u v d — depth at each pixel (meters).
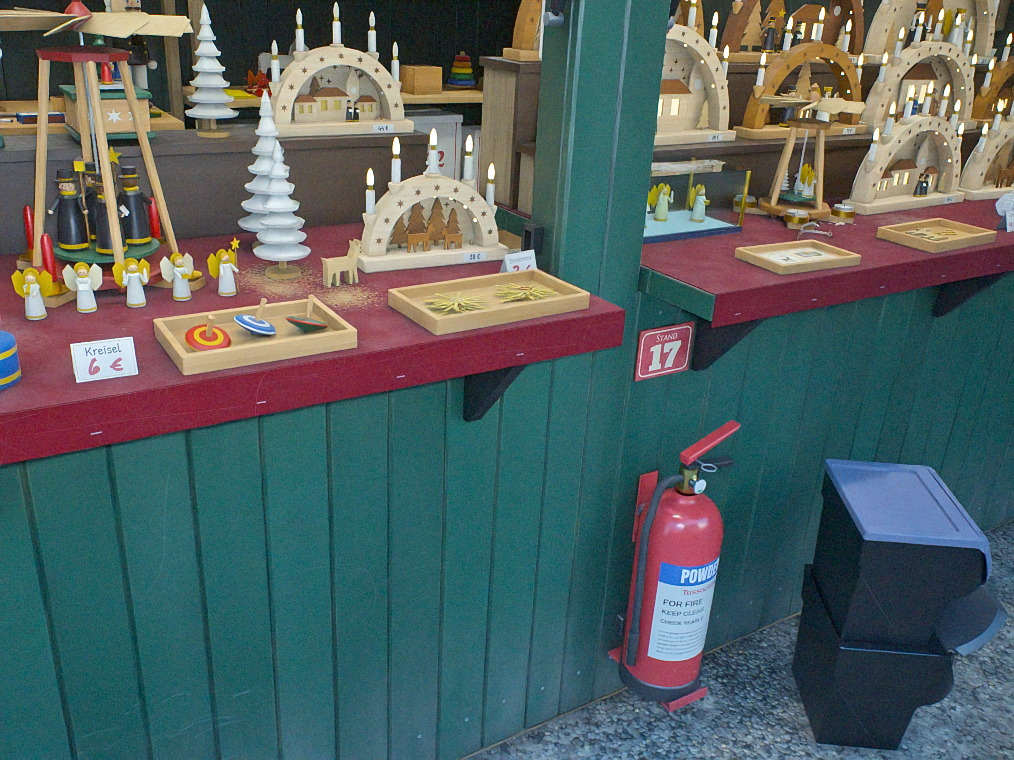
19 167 1.306
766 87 1.891
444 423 1.363
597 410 1.525
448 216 1.438
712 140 1.842
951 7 2.366
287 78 1.494
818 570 1.803
